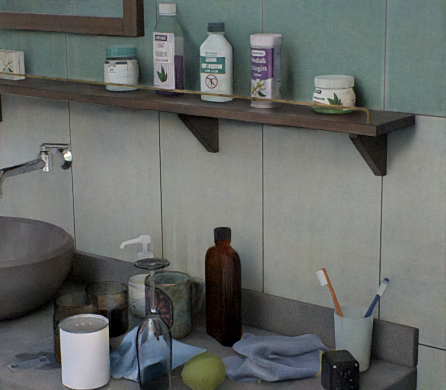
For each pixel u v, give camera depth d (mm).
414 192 1802
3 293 1997
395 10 1757
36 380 1819
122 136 2185
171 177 2126
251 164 1999
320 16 1845
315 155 1908
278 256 2003
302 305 1970
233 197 2041
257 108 1849
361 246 1888
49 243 2235
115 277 2252
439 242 1792
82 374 1751
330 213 1913
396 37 1765
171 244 2162
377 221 1857
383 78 1795
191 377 1738
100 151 2231
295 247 1975
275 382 1801
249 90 1968
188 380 1744
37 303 2073
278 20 1899
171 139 2106
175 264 2166
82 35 2197
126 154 2188
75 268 2322
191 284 1994
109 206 2247
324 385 1752
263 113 1800
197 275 2136
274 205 1985
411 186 1803
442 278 1802
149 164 2155
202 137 1992
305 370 1814
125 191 2210
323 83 1758
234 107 1862
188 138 2079
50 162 2247
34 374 1844
